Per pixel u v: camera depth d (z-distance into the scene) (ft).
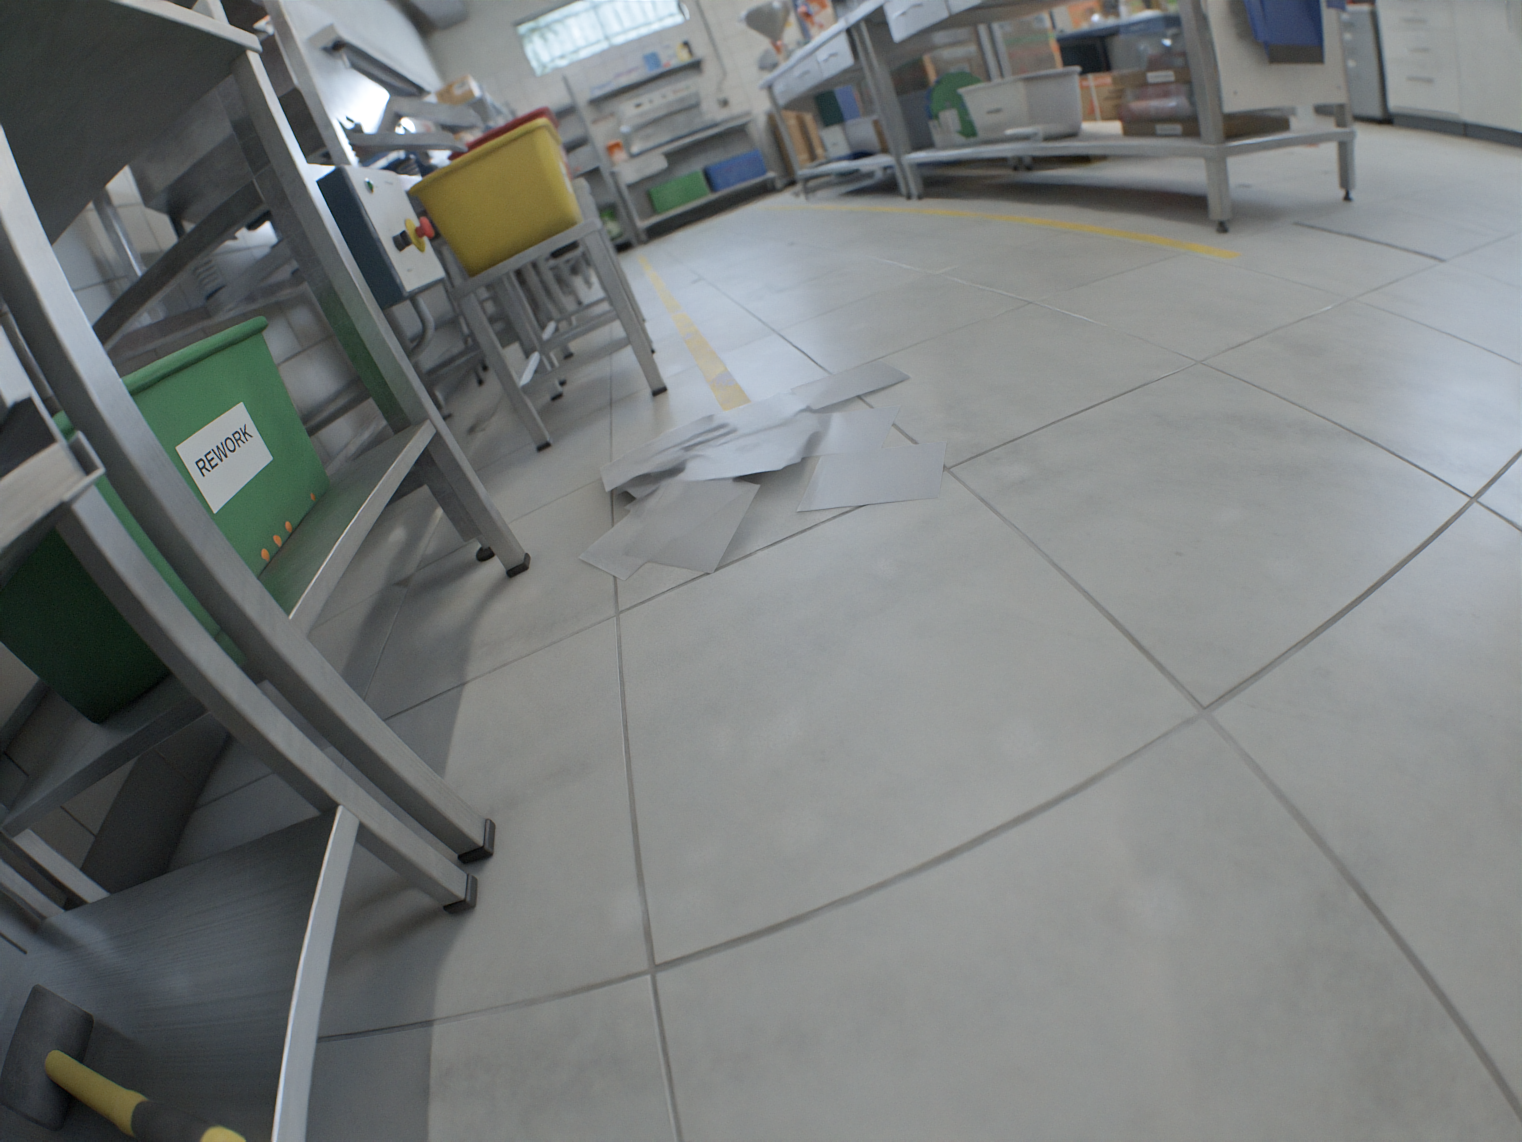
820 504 2.338
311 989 0.793
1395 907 0.687
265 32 2.164
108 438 0.747
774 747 1.534
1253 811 0.961
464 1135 0.913
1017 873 1.079
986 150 5.678
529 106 15.608
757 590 2.058
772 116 17.004
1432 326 1.855
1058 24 15.196
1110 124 5.538
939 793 1.280
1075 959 0.910
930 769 1.334
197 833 2.046
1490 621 0.931
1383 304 2.129
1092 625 1.471
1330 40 2.636
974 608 1.665
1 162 0.436
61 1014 0.633
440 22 12.802
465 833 1.464
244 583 1.023
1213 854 0.940
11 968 0.938
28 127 0.740
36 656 1.052
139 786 1.963
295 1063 0.667
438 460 2.397
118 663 1.174
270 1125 0.554
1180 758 1.115
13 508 0.477
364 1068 1.068
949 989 0.953
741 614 1.989
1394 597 1.124
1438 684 0.919
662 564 2.388
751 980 1.083
